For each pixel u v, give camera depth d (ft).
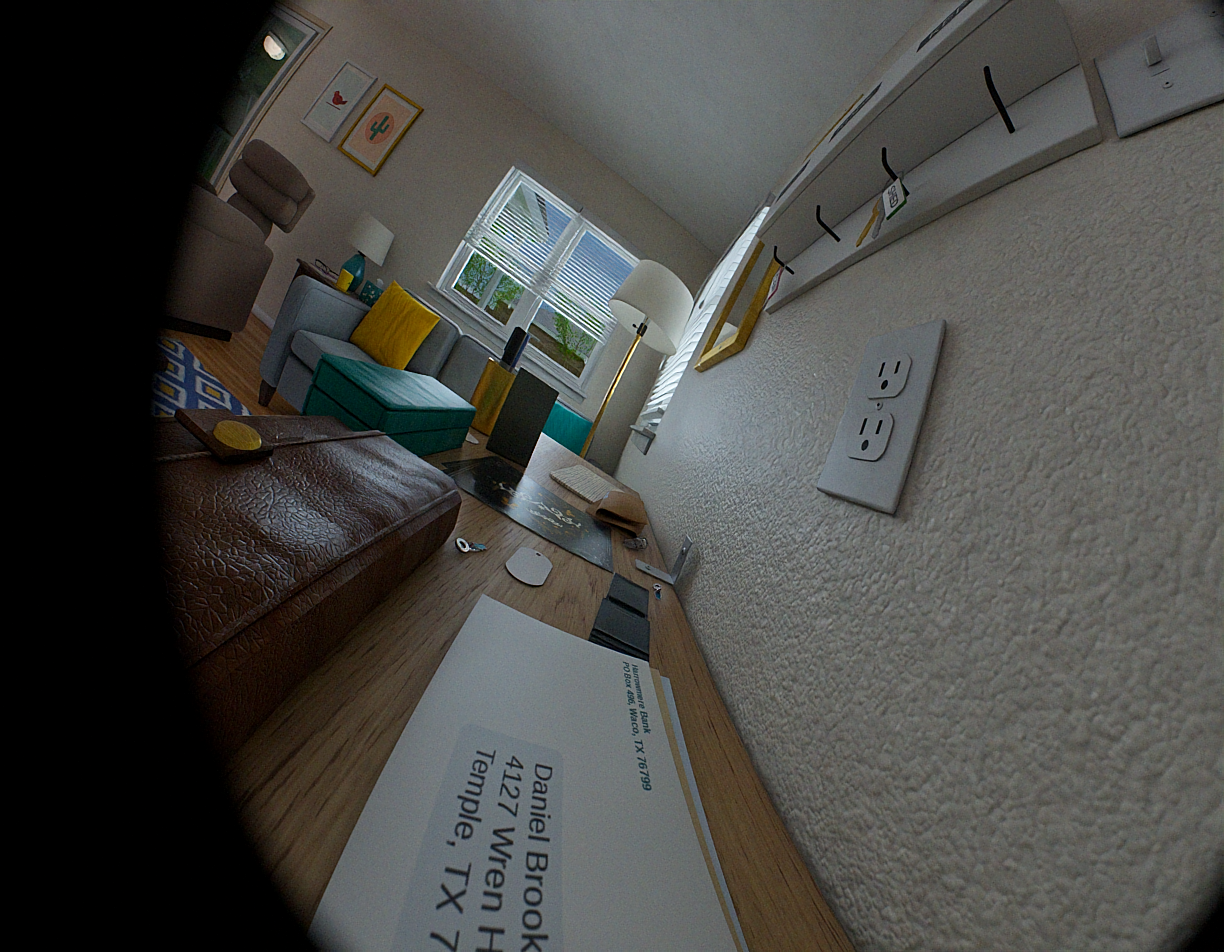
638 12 3.215
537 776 0.231
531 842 0.171
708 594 0.938
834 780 0.370
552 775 0.243
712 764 0.416
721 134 4.872
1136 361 0.243
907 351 0.616
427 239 4.933
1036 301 0.399
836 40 2.806
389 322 3.738
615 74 4.346
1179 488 0.174
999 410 0.407
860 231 1.020
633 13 3.242
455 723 0.213
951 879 0.198
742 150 5.013
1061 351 0.341
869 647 0.439
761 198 5.861
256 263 1.916
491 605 0.403
